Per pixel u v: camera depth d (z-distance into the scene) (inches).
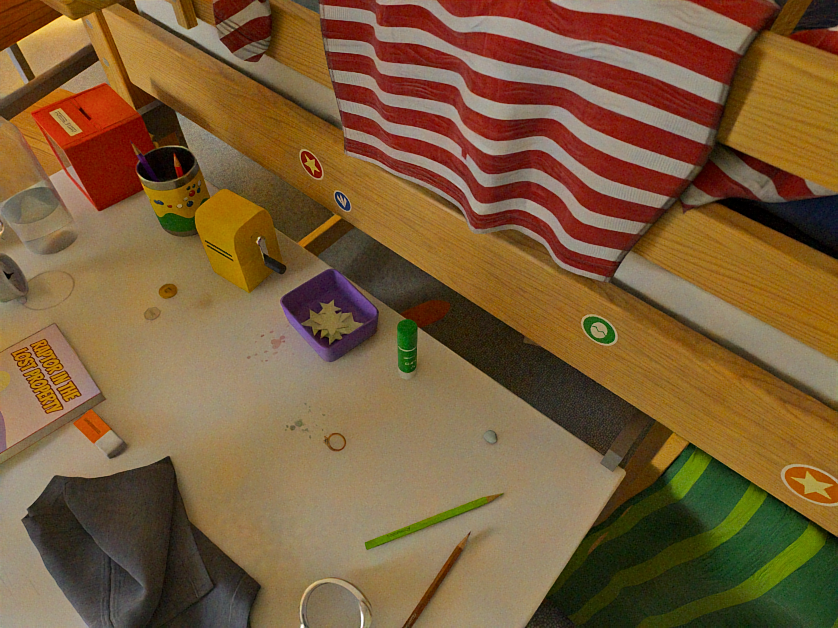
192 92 32.54
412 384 27.42
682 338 20.50
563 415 58.12
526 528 23.61
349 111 23.41
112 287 30.58
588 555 36.33
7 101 38.90
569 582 40.89
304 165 29.45
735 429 21.13
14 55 55.46
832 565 21.35
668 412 22.96
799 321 16.85
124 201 34.36
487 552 23.04
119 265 31.47
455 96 19.88
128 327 29.11
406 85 20.45
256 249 29.15
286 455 25.29
